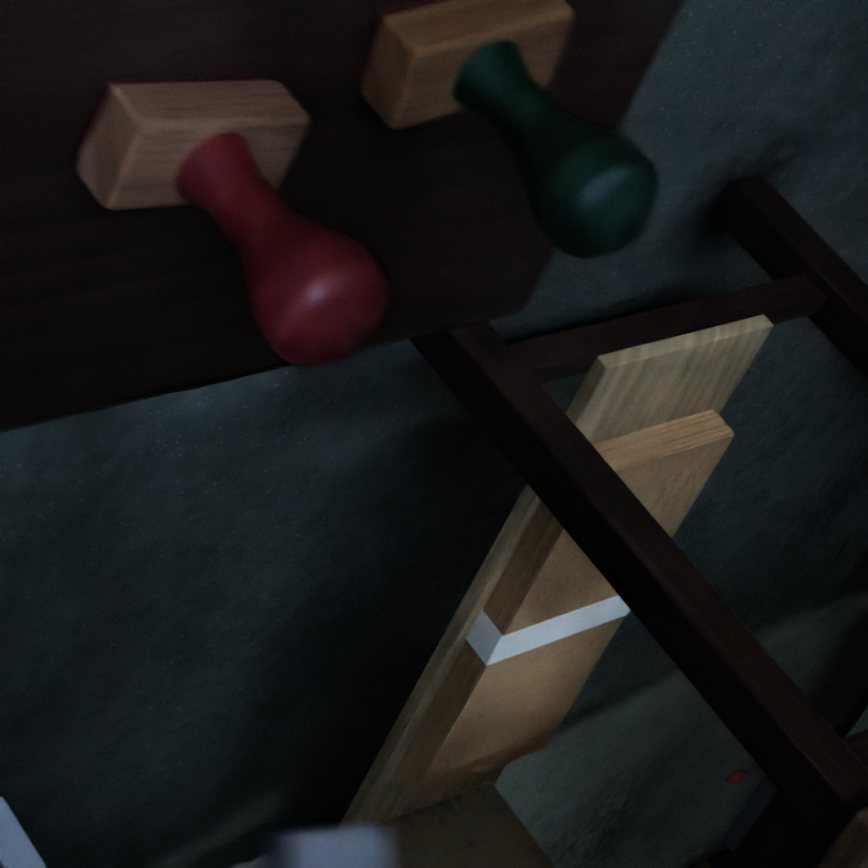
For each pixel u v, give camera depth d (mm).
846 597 4003
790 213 2723
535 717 2877
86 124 502
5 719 2639
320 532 2759
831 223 2963
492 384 2320
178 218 545
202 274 566
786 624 3926
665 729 3947
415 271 621
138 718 2823
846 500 3680
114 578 2560
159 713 2845
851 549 3850
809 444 3433
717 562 3553
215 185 499
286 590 2812
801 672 4146
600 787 3962
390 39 529
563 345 2423
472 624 2680
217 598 2727
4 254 518
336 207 579
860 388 3395
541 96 532
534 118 527
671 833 4367
